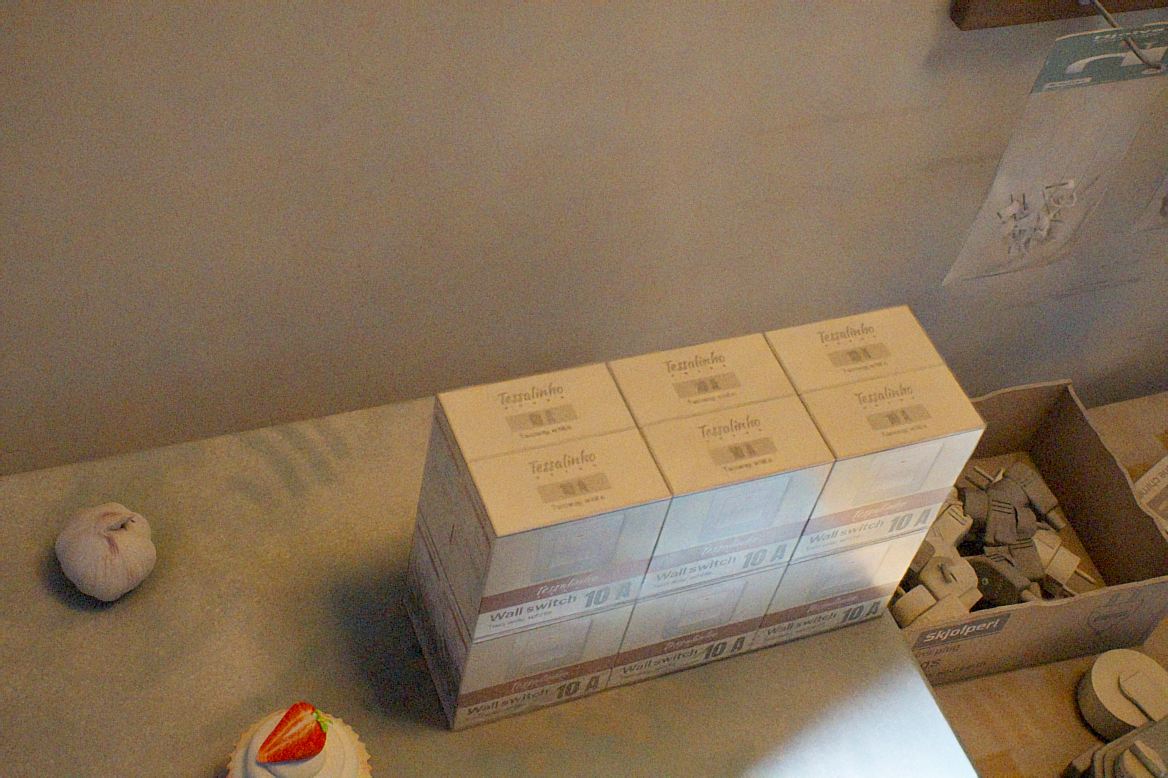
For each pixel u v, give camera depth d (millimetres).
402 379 1134
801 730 913
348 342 1084
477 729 878
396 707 879
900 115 1121
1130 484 1322
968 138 1169
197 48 863
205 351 1039
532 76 967
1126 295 1420
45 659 861
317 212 984
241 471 960
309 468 970
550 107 991
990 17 1052
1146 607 1286
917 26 1060
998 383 1453
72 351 995
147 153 903
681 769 884
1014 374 1451
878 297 1279
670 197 1096
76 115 866
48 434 1042
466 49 932
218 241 972
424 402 1018
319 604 911
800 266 1210
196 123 900
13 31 814
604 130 1024
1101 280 1386
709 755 893
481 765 865
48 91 848
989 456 1438
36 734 834
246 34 868
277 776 780
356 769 802
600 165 1046
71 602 885
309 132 935
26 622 873
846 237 1204
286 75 898
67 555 867
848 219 1188
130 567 870
